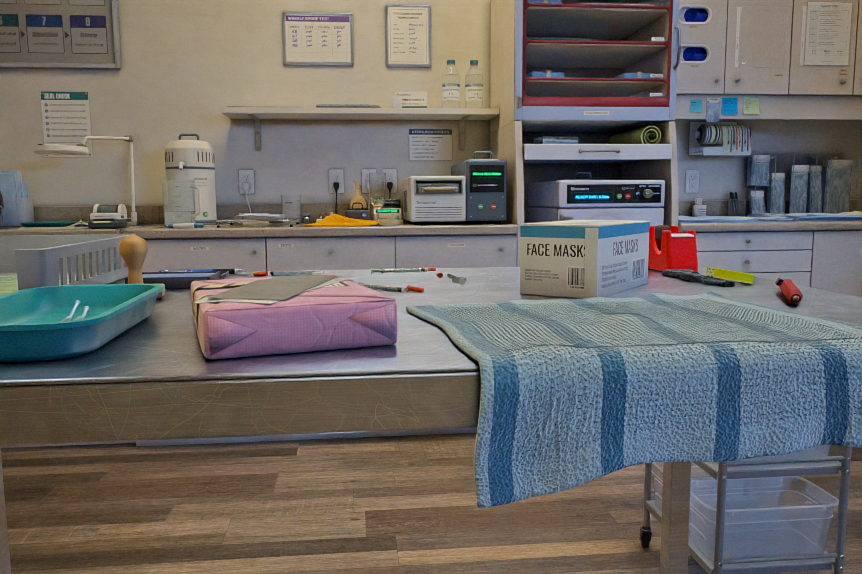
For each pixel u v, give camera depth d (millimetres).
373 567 1936
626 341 534
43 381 455
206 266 2780
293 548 2045
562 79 2899
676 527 1207
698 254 2978
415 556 1994
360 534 2128
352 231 2799
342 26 3306
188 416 467
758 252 3003
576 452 481
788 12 3180
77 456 2800
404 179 3288
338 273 1104
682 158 3560
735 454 499
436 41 3368
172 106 3285
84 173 3282
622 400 483
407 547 2046
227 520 2228
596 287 789
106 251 962
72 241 1086
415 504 2335
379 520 2220
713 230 2950
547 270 822
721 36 3163
